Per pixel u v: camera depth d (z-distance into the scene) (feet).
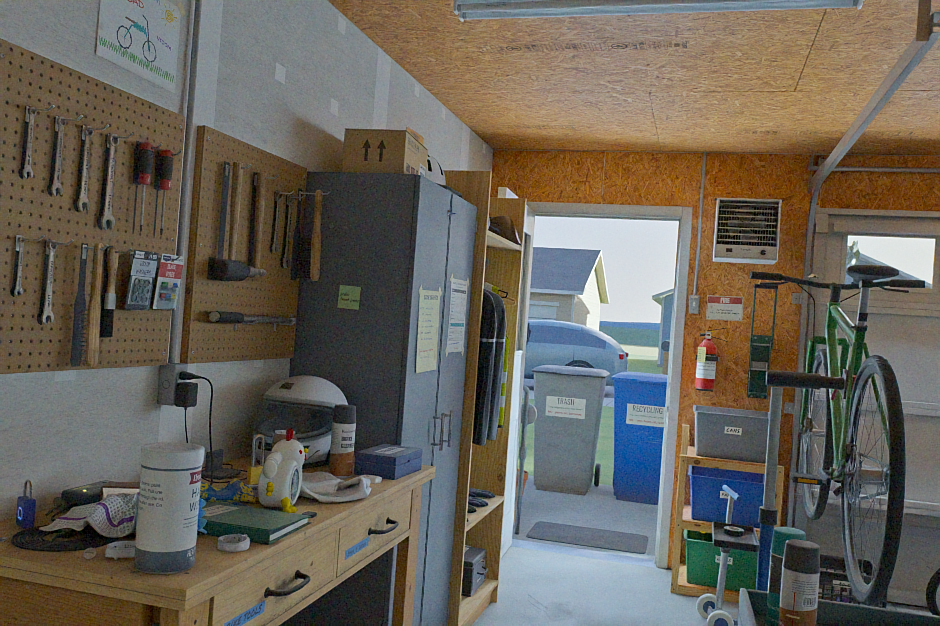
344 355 8.851
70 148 5.624
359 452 7.715
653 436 21.200
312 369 8.950
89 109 5.770
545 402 21.940
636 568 15.471
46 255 5.481
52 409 5.736
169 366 6.812
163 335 6.738
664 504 15.586
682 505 14.157
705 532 14.899
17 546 4.850
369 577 8.707
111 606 4.588
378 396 8.732
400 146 8.978
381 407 8.720
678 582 14.251
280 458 6.181
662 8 8.200
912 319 14.534
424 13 9.468
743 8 8.001
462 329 10.567
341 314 8.873
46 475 5.724
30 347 5.406
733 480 13.965
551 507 20.105
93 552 4.752
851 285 10.313
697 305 15.415
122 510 5.356
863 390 8.134
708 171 15.574
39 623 4.717
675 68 10.783
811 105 12.016
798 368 14.775
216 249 7.384
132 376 6.526
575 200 16.252
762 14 8.784
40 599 4.720
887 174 14.729
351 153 9.082
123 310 6.251
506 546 15.841
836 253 14.901
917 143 13.773
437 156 13.394
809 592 5.002
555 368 21.940
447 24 9.770
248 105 7.877
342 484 6.858
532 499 20.860
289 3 8.490
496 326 11.525
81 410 6.008
